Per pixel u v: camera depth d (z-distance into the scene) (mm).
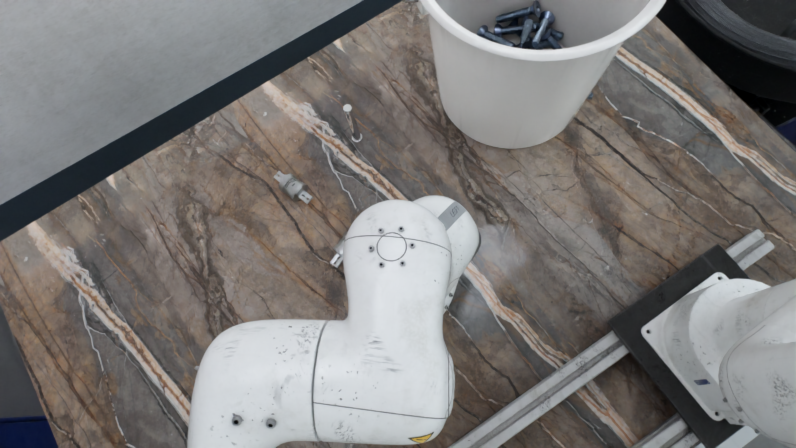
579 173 748
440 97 786
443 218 470
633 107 772
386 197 759
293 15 1536
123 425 693
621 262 707
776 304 461
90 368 718
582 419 653
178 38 1383
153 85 1468
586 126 769
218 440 327
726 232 708
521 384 671
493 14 804
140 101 1490
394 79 816
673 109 767
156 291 743
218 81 1592
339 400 320
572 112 701
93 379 713
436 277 341
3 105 1268
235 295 733
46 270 765
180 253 758
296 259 742
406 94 807
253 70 1634
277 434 334
